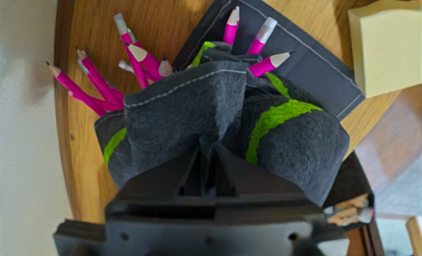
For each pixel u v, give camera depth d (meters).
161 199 0.072
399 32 0.176
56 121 0.250
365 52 0.191
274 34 0.214
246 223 0.061
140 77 0.207
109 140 0.182
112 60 0.229
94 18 0.199
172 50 0.225
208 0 0.196
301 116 0.150
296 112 0.151
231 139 0.161
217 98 0.126
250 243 0.061
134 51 0.128
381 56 0.192
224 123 0.134
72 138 0.296
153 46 0.221
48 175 0.255
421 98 1.357
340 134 0.159
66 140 0.284
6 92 0.133
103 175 0.343
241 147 0.167
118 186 0.186
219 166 0.123
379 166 1.783
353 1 0.190
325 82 0.245
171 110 0.123
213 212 0.071
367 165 1.767
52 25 0.174
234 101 0.147
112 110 0.216
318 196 0.153
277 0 0.195
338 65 0.232
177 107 0.123
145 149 0.130
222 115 0.131
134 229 0.058
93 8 0.193
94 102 0.208
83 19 0.199
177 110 0.124
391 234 2.764
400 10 0.164
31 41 0.149
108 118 0.209
